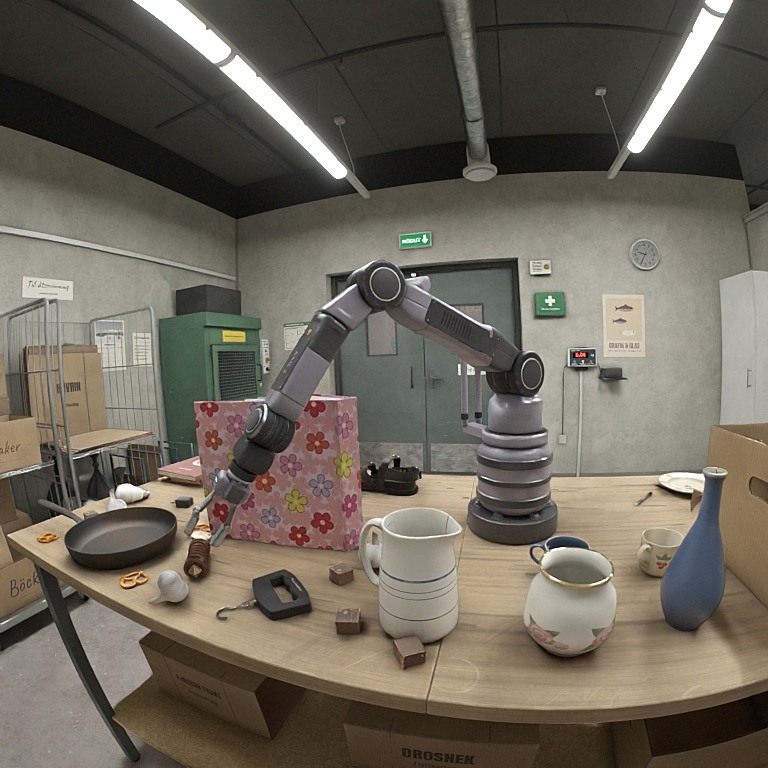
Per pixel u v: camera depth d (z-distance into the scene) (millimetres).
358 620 480
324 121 3008
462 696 355
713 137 2568
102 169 2405
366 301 582
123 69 1824
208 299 3180
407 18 1799
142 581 570
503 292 3664
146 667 1243
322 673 402
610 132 2961
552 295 3285
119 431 2245
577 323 3310
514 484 720
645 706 284
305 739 802
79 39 1360
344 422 712
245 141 3193
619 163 2512
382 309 592
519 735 603
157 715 805
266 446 538
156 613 493
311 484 728
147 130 2672
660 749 577
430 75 2405
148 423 3068
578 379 3356
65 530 737
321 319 560
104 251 2552
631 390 3214
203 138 3011
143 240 2941
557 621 377
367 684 383
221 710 828
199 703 856
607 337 3237
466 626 483
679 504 777
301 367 544
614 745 642
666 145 2823
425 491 1060
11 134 1548
